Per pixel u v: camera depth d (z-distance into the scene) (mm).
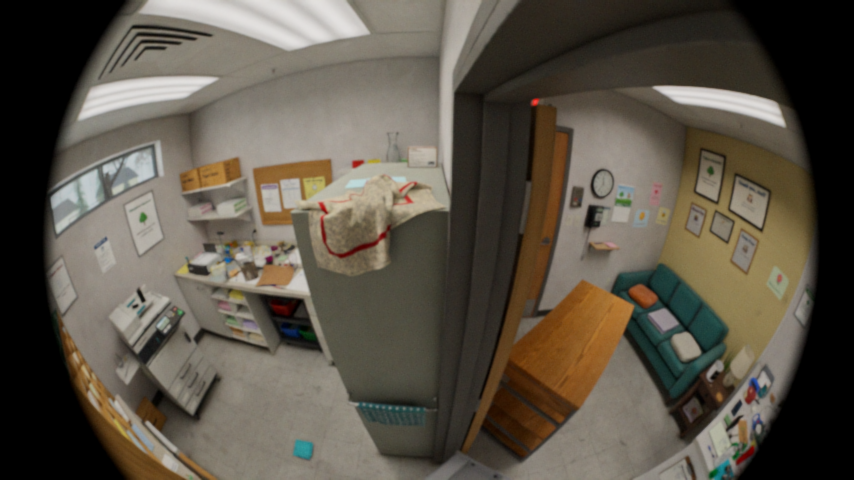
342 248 563
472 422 947
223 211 1900
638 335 1963
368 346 759
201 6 263
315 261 621
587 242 2296
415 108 1821
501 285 581
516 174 469
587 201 2133
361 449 1350
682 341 1384
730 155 1026
